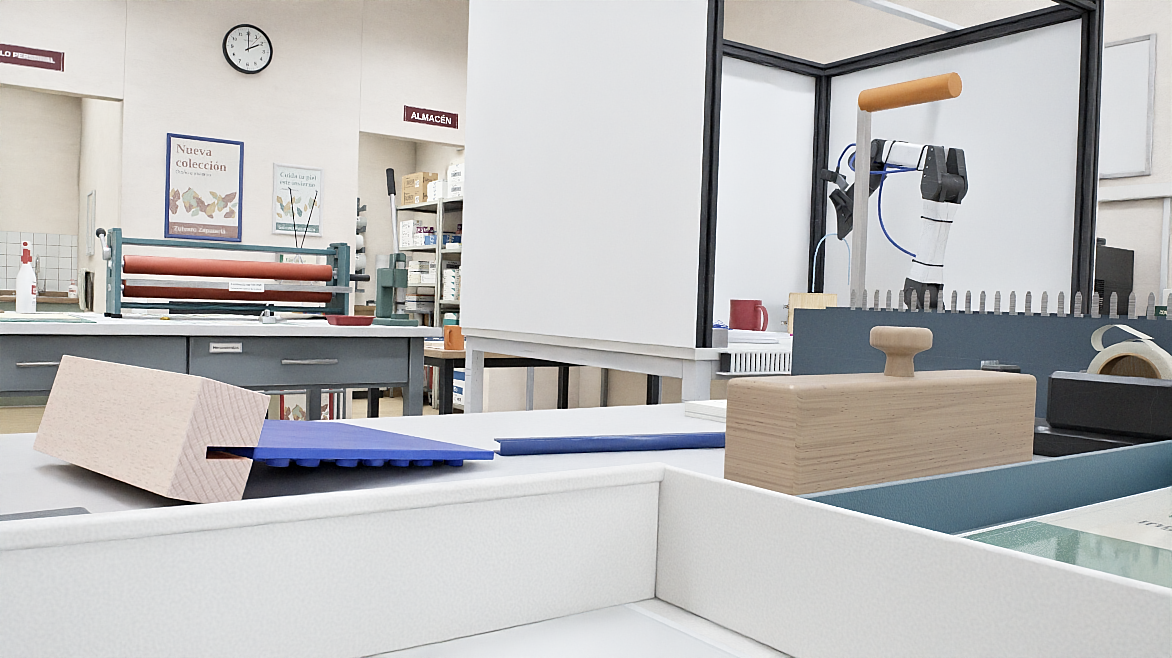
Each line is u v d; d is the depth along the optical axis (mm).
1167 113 3733
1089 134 2356
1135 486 457
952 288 2750
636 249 1794
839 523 220
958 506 363
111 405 418
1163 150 3747
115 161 6134
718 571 254
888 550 208
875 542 211
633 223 1803
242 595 204
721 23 1646
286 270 3149
